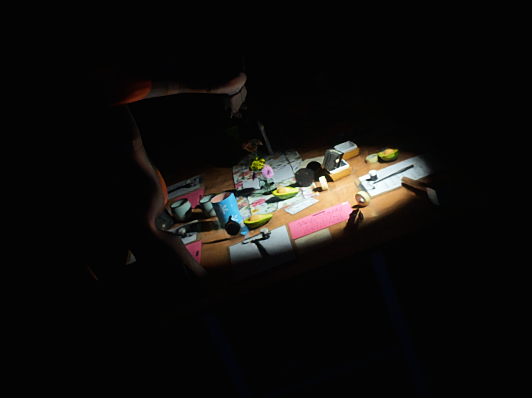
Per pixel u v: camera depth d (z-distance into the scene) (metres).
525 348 2.494
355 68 5.821
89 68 1.941
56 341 4.075
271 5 8.902
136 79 1.923
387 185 2.445
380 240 2.076
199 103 5.659
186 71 2.009
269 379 2.457
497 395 2.327
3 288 5.378
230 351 2.306
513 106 3.470
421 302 3.023
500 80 5.619
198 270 2.242
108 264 4.453
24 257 5.841
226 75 2.042
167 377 2.877
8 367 3.985
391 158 2.643
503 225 2.539
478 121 3.457
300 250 2.217
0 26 8.376
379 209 2.291
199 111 5.683
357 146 3.004
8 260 5.740
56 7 7.783
